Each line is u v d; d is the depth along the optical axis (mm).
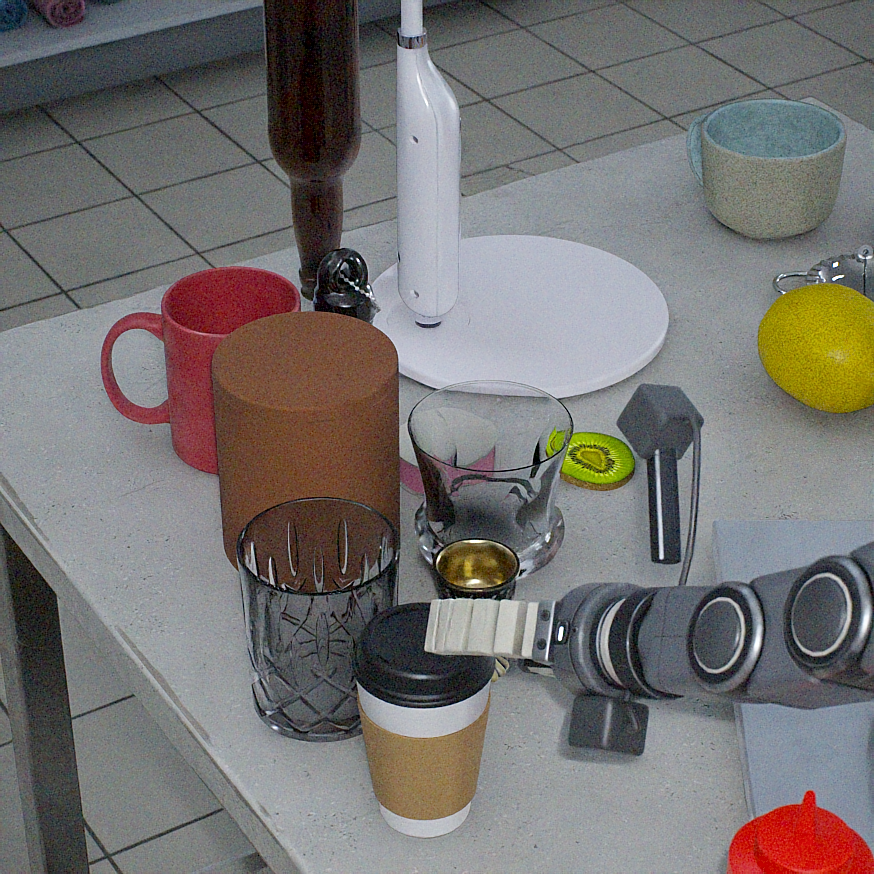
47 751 1586
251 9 3718
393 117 3551
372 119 3545
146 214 3286
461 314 1470
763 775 1097
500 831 1088
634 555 1271
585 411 1393
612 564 1264
